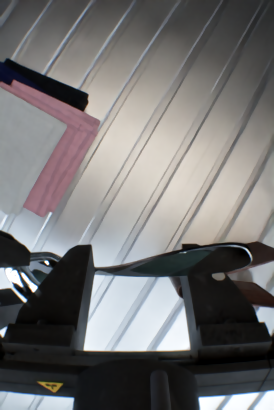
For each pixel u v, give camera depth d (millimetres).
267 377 132
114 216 343
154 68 331
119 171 340
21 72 321
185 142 351
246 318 153
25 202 332
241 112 339
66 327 144
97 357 138
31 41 323
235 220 350
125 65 329
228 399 373
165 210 345
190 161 341
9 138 314
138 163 339
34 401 373
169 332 358
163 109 347
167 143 339
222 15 328
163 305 355
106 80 330
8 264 194
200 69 333
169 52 330
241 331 139
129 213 344
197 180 344
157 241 348
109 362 120
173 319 361
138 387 108
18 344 135
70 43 336
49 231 354
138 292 352
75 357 137
